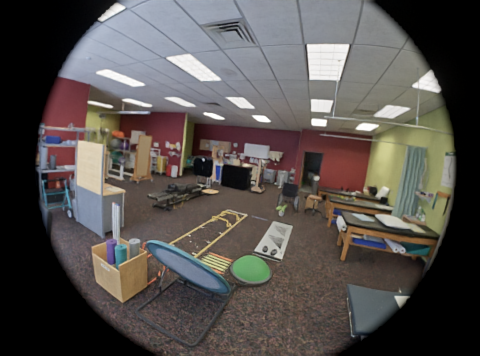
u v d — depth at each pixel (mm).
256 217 4905
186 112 8746
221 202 5855
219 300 1967
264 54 2669
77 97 4635
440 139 3089
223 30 2249
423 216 3265
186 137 12232
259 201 6542
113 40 2450
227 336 1536
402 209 3794
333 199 4822
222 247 3199
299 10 1654
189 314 1732
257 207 5804
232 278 2418
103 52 2850
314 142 9144
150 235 3226
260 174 7824
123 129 10516
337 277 2631
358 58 2314
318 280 2539
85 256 2244
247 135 11450
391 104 3776
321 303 2076
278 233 4060
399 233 2759
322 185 9091
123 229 3252
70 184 4733
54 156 2858
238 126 11640
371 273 2753
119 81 4605
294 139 10450
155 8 1766
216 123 11573
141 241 2973
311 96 4270
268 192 8238
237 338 1527
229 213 4954
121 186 6065
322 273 2719
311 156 13632
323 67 2890
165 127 9295
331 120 6497
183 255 1446
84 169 2944
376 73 2604
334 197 5107
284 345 1480
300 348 1442
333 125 7350
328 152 8930
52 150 4209
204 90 4875
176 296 1949
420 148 3624
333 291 2307
